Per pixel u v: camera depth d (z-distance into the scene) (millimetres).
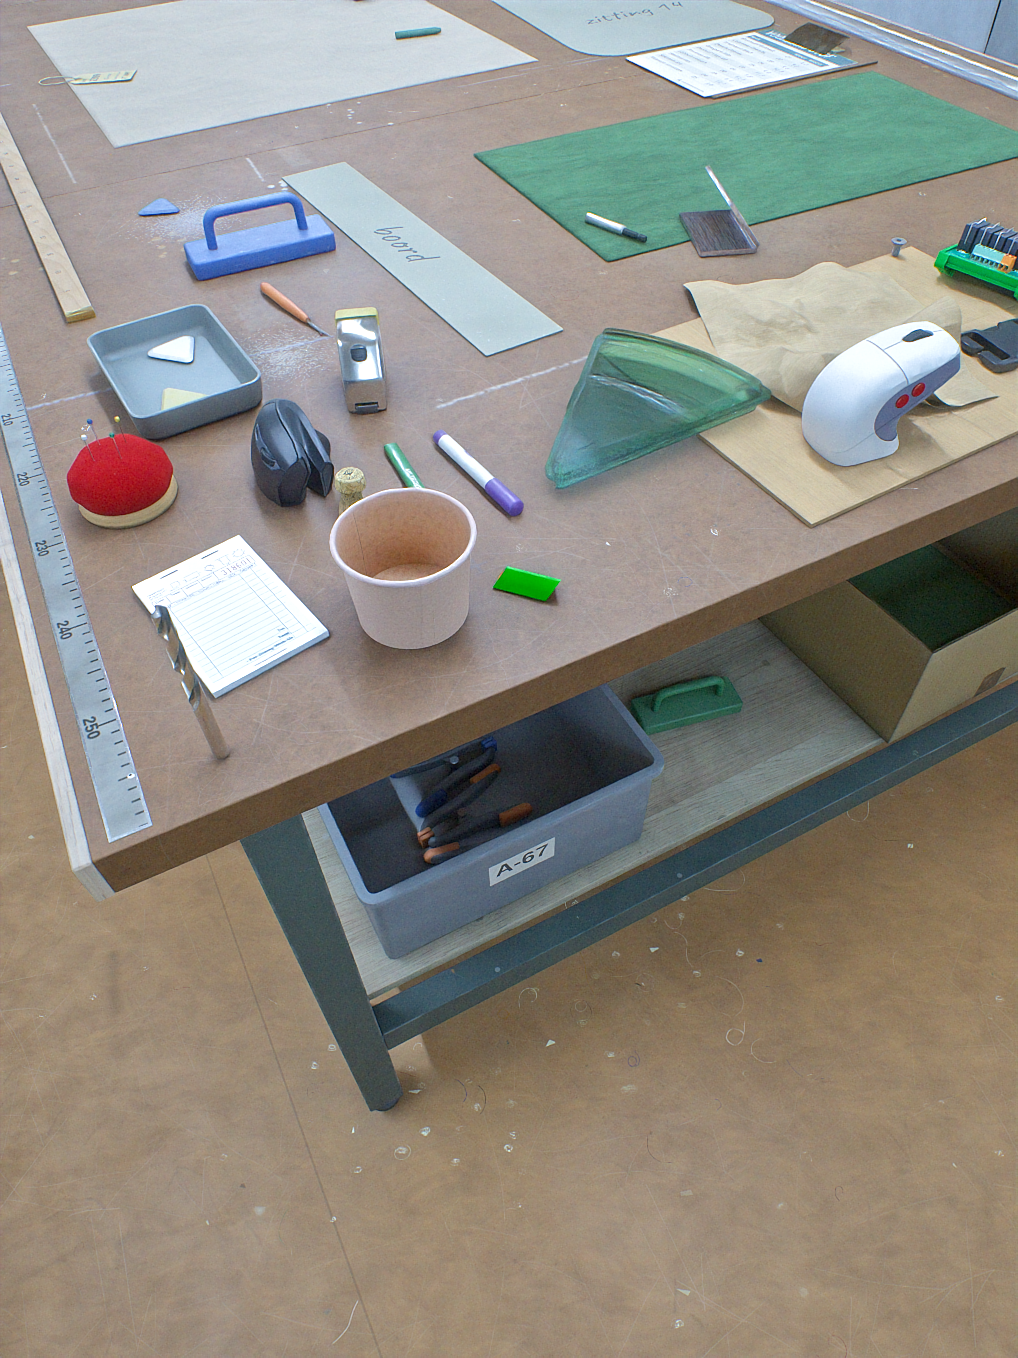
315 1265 1164
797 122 1261
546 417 817
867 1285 1137
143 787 568
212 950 1443
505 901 1177
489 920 1176
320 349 900
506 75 1422
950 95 1331
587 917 1195
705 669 1444
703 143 1217
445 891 1078
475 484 756
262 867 734
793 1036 1339
